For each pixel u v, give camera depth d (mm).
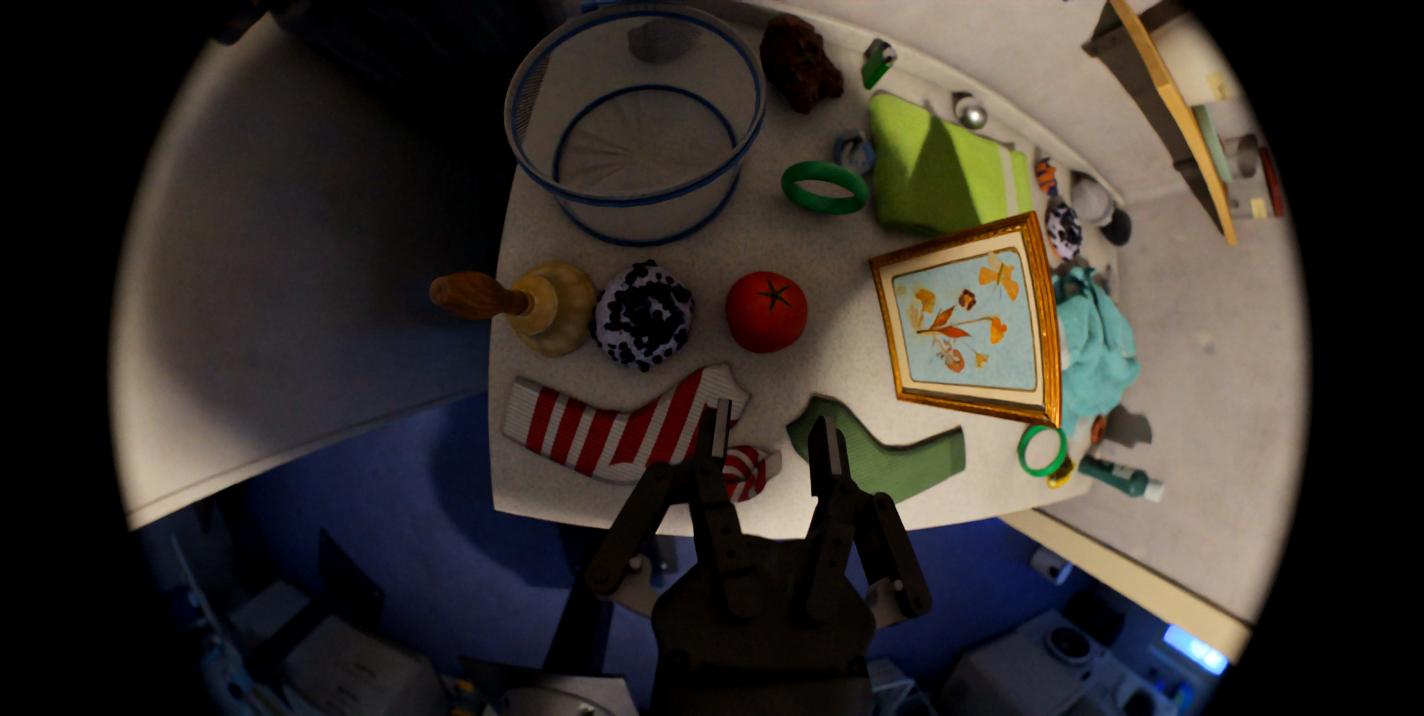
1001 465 351
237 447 161
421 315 581
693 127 282
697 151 283
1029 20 142
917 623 1460
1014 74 230
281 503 1058
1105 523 343
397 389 522
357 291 388
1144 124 149
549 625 1268
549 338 265
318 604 850
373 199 375
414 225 503
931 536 1388
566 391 297
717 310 302
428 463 1151
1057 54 161
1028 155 315
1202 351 184
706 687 72
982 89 266
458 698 1079
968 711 1226
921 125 273
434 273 603
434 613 1216
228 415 150
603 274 290
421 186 490
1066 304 290
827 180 231
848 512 137
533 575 1236
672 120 280
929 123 274
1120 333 259
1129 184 273
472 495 1181
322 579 1110
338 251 328
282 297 235
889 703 1308
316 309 303
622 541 116
